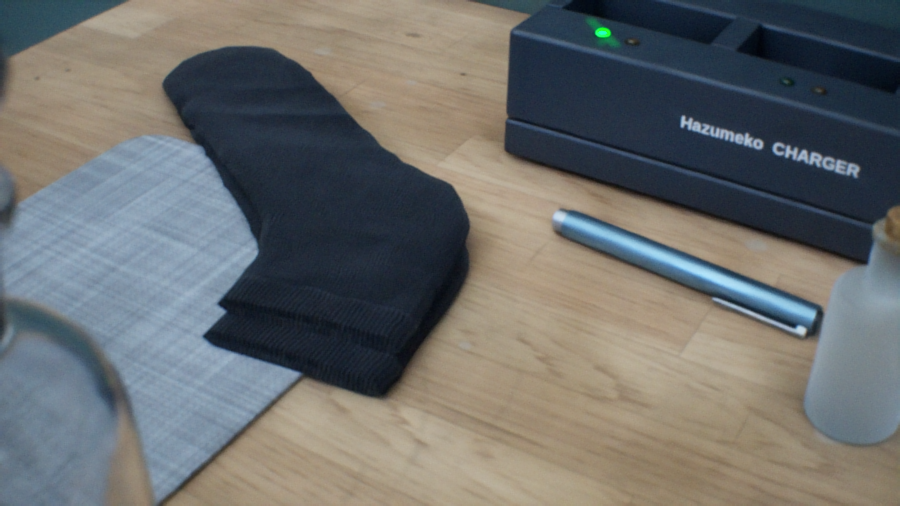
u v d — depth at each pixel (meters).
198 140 0.617
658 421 0.445
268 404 0.446
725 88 0.530
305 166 0.569
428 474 0.419
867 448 0.431
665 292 0.518
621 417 0.447
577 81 0.571
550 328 0.494
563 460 0.426
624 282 0.524
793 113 0.518
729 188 0.554
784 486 0.414
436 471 0.421
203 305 0.498
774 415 0.448
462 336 0.489
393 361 0.461
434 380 0.464
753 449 0.431
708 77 0.535
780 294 0.495
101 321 0.487
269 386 0.454
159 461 0.416
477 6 0.803
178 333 0.481
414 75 0.705
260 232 0.536
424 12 0.792
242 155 0.577
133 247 0.535
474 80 0.700
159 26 0.768
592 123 0.578
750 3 0.619
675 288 0.521
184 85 0.653
